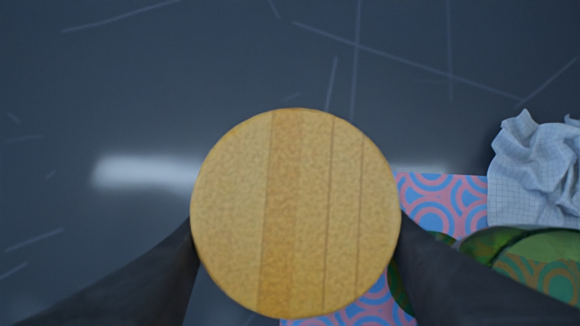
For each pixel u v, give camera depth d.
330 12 0.399
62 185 0.377
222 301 0.362
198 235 0.134
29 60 0.394
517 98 0.386
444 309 0.099
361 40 0.395
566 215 0.362
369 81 0.389
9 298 0.363
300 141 0.138
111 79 0.391
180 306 0.119
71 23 0.399
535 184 0.349
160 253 0.122
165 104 0.387
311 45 0.394
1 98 0.389
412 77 0.389
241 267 0.132
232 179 0.136
